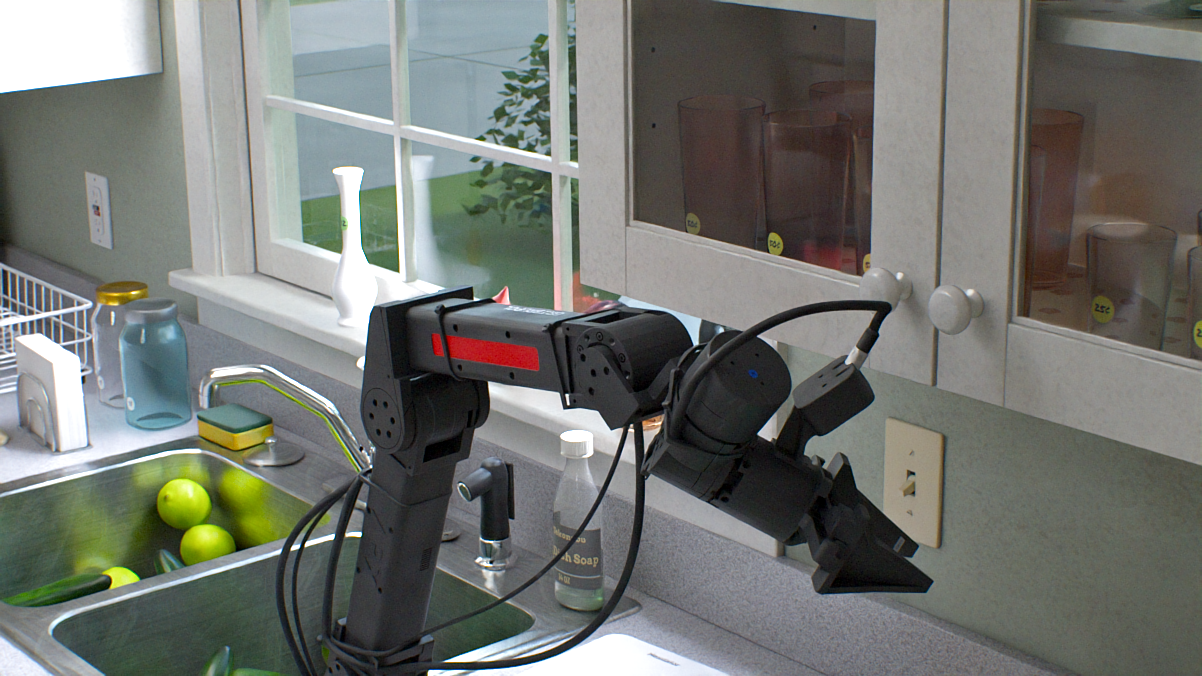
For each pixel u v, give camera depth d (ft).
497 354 4.818
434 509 5.321
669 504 7.160
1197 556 5.513
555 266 7.770
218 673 7.130
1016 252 4.455
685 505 7.093
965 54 4.442
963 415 6.071
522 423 7.754
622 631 7.016
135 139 9.871
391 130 8.460
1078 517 5.806
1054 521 5.877
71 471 8.626
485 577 7.466
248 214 9.428
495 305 4.984
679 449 4.376
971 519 6.126
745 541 6.883
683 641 6.930
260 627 7.733
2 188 11.218
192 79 9.235
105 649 7.322
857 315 4.849
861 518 4.334
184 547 8.663
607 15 5.344
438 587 7.602
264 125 9.226
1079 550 5.826
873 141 4.720
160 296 9.985
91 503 8.643
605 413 4.504
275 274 9.391
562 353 4.634
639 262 5.438
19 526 8.446
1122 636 5.765
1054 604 5.937
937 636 6.233
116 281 10.333
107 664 7.336
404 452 5.194
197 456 8.870
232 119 9.301
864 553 4.438
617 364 4.479
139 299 9.189
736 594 6.932
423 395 5.104
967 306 4.469
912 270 4.685
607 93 5.405
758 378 4.302
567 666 6.621
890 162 4.673
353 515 8.086
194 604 7.533
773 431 6.656
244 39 9.200
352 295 8.527
